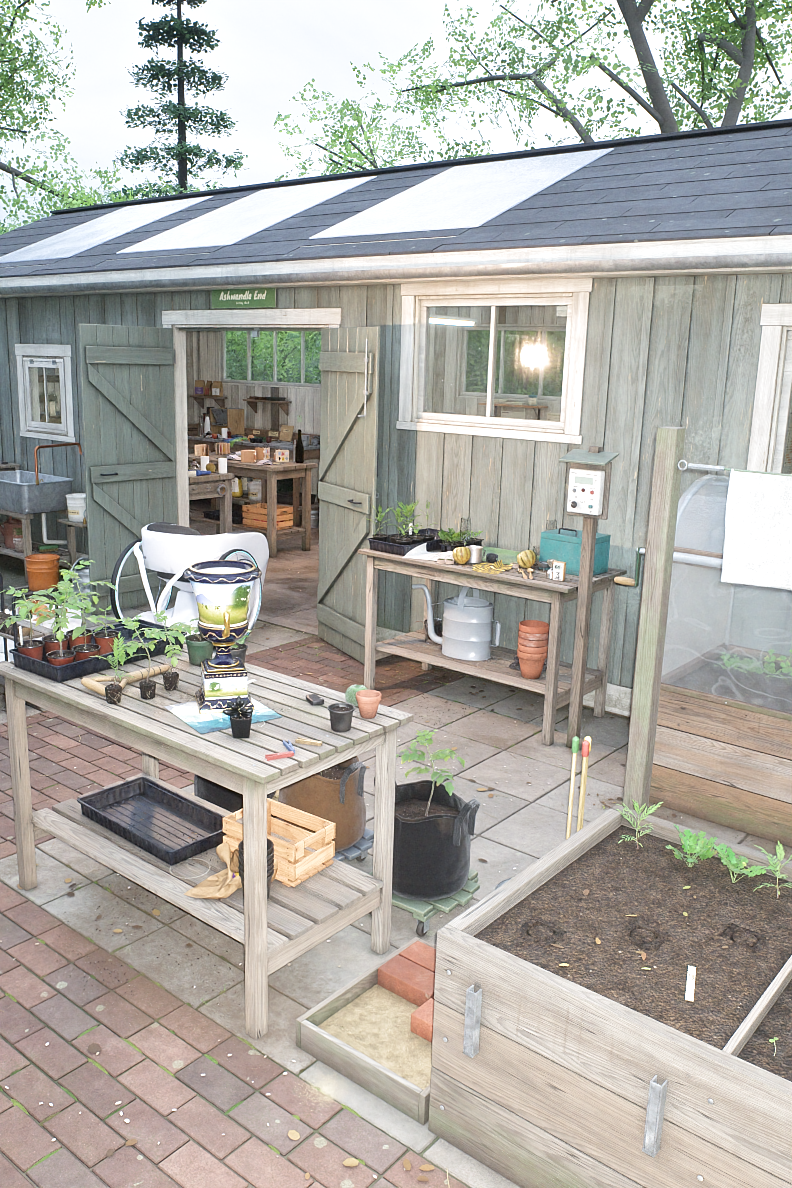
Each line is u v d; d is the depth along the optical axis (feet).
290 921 9.153
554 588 15.165
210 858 10.256
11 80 47.718
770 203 14.848
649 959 7.292
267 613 23.383
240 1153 7.524
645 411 15.968
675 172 18.092
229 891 9.505
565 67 33.577
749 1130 5.981
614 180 18.682
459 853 10.486
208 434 38.393
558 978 6.839
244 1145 7.603
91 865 11.703
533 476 17.504
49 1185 7.163
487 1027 7.224
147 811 11.238
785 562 8.387
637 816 9.343
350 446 19.233
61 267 24.868
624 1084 6.516
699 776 13.281
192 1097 8.094
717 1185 6.193
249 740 8.774
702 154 18.807
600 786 14.323
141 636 11.838
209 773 8.604
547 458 17.263
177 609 21.143
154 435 22.949
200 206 28.185
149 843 10.248
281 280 19.355
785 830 12.643
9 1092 8.065
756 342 14.668
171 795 11.353
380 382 19.347
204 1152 7.522
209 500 41.106
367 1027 8.827
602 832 9.140
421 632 19.016
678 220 15.259
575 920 7.772
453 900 10.546
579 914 7.848
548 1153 7.042
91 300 24.809
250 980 8.680
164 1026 8.957
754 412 14.834
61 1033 8.794
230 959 9.954
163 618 9.920
